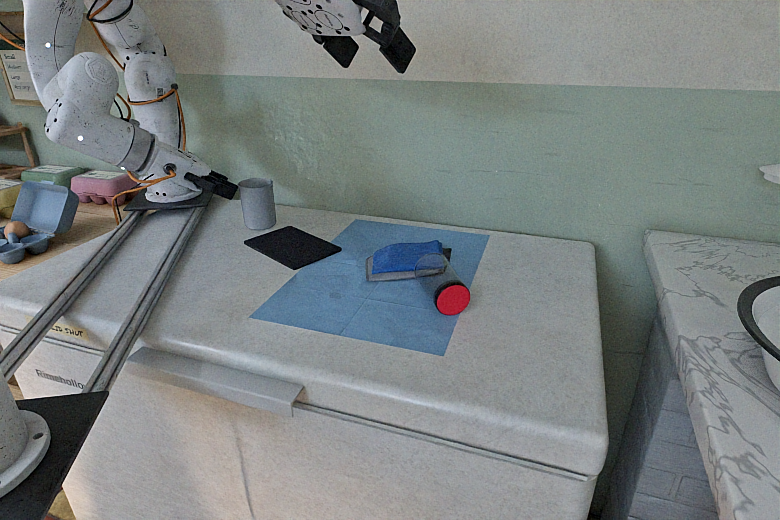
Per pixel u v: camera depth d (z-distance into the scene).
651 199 0.971
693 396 0.569
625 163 0.960
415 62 1.014
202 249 0.941
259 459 0.726
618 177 0.974
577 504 0.559
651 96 0.898
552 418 0.534
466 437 0.563
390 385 0.586
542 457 0.538
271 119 1.181
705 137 0.896
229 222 1.068
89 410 0.514
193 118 1.256
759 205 0.913
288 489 0.733
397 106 1.065
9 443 0.436
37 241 1.023
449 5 0.948
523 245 0.947
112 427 0.829
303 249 0.923
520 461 0.550
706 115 0.882
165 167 0.822
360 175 1.164
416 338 0.671
